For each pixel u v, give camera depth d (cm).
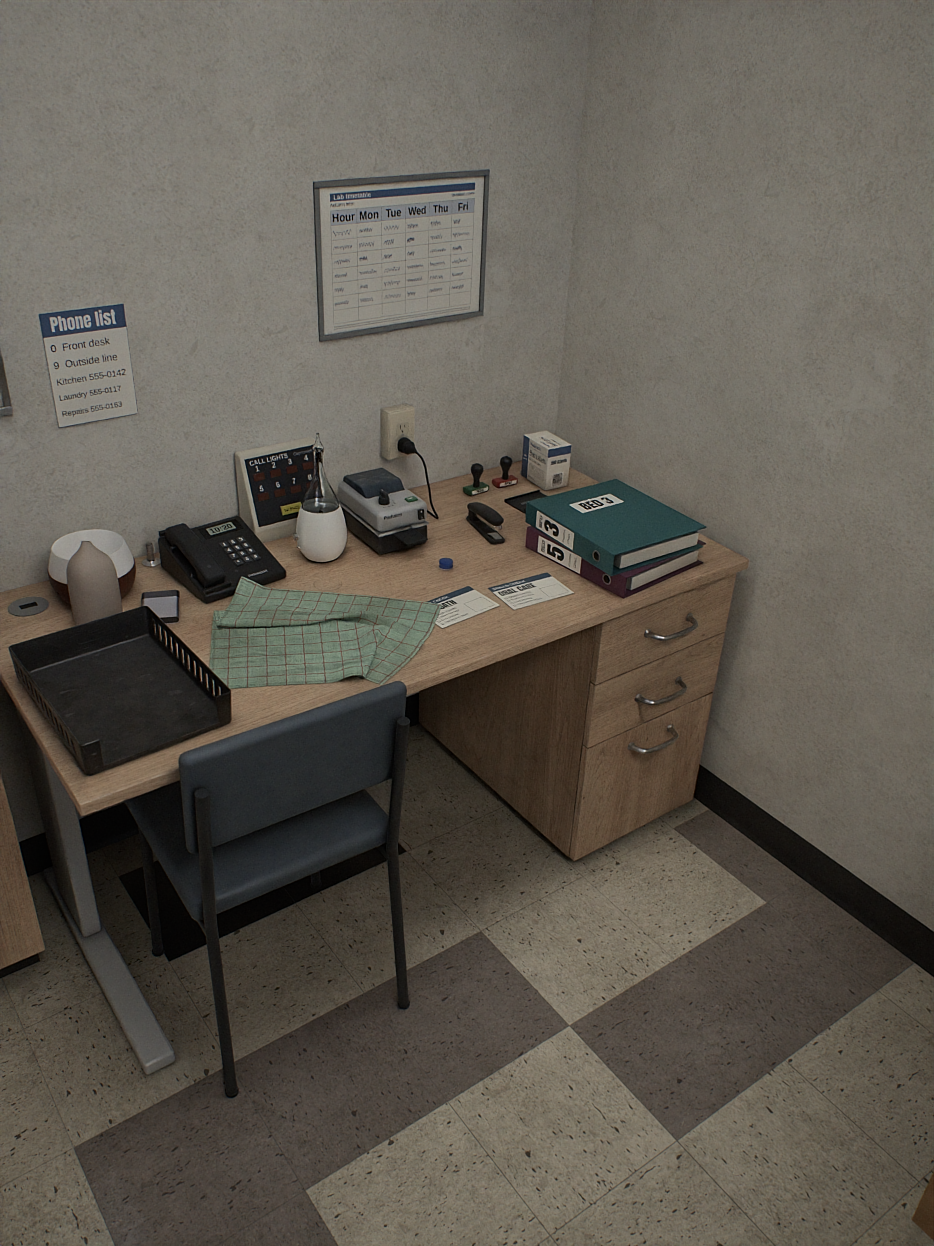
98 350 201.0
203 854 167.2
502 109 229.5
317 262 219.2
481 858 254.9
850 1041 213.4
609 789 245.7
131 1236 175.7
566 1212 181.5
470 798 273.7
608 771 242.0
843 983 226.0
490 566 226.5
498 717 260.1
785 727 244.8
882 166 187.3
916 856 224.3
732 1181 187.3
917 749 216.4
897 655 213.9
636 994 221.7
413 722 299.9
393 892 201.3
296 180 209.4
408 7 207.1
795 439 219.4
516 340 260.6
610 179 241.0
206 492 228.7
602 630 216.9
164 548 216.2
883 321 195.6
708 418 237.3
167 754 168.0
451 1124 194.9
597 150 241.8
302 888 244.5
